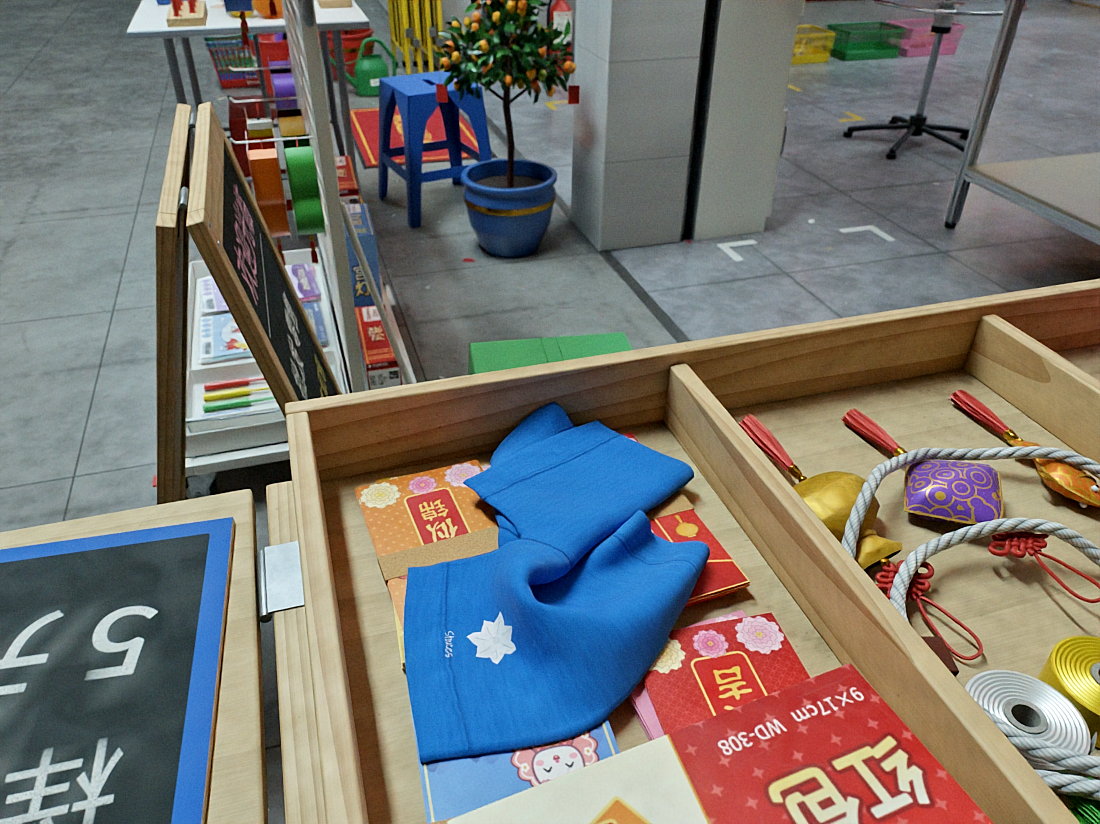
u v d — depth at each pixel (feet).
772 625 1.642
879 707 1.182
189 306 6.995
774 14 8.424
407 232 9.696
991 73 9.007
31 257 9.043
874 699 1.192
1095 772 1.281
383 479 2.026
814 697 1.194
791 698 1.193
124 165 11.529
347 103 8.076
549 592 1.690
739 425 2.139
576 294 8.434
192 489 5.629
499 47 8.060
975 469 1.949
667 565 1.703
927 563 1.766
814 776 1.094
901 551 1.875
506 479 1.922
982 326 2.416
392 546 1.814
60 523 1.927
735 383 2.280
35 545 1.840
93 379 7.058
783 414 2.314
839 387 2.407
